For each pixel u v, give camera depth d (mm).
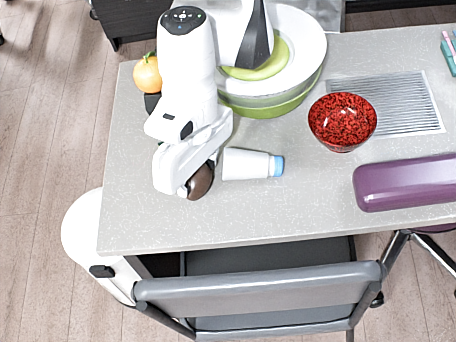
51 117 2181
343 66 1045
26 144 2118
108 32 2216
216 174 947
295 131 972
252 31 754
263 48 770
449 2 2158
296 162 932
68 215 1390
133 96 1097
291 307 854
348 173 900
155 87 971
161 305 801
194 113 753
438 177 802
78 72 2315
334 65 1051
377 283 708
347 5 2108
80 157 2022
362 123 930
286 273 715
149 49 2314
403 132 933
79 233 1337
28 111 2232
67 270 1744
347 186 886
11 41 2568
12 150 2115
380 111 1010
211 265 1176
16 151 2107
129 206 940
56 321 1641
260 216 883
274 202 894
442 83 978
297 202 886
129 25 2187
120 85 1124
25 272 1767
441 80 982
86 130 2099
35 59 2437
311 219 863
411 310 1465
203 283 728
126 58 2308
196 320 1102
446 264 1415
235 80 891
